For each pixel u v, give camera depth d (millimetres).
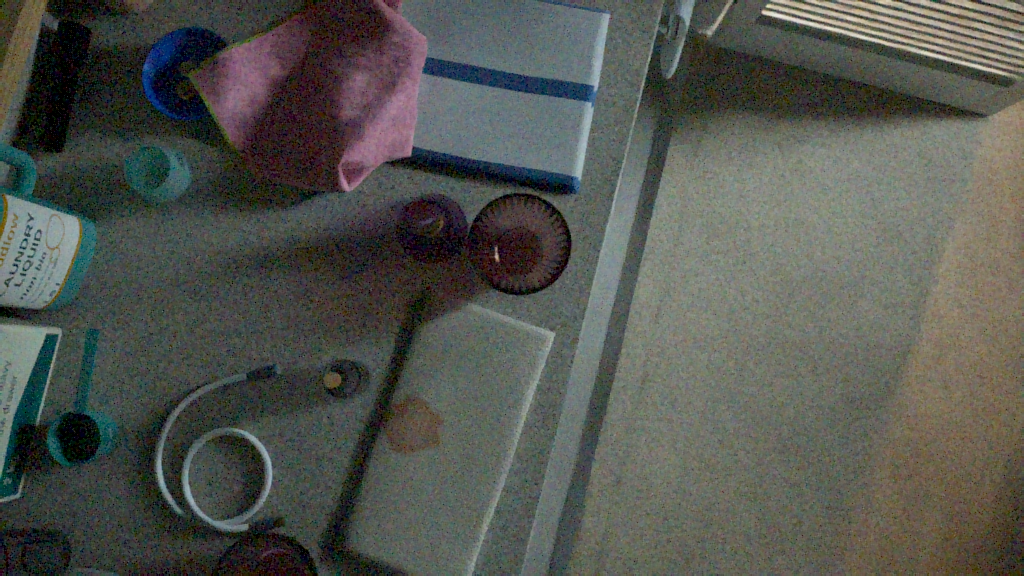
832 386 1693
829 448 1677
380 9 828
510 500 794
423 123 837
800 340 1706
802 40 1649
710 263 1729
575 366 1702
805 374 1697
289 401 808
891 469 1670
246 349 815
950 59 1621
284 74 850
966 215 1739
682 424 1685
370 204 834
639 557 1651
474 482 786
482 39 850
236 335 817
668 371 1700
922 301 1715
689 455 1677
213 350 815
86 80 854
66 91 829
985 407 1685
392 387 809
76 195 837
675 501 1665
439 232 784
